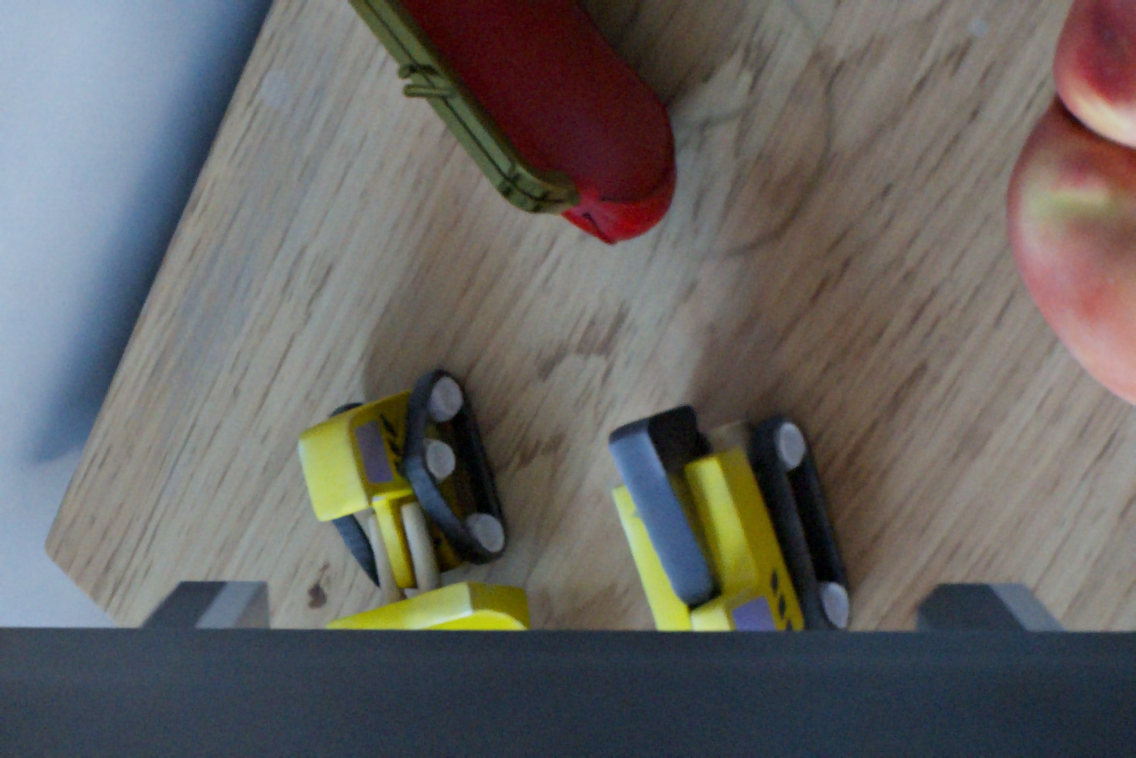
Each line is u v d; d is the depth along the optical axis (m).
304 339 0.638
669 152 0.523
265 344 0.648
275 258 0.639
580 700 0.112
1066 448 0.486
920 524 0.516
